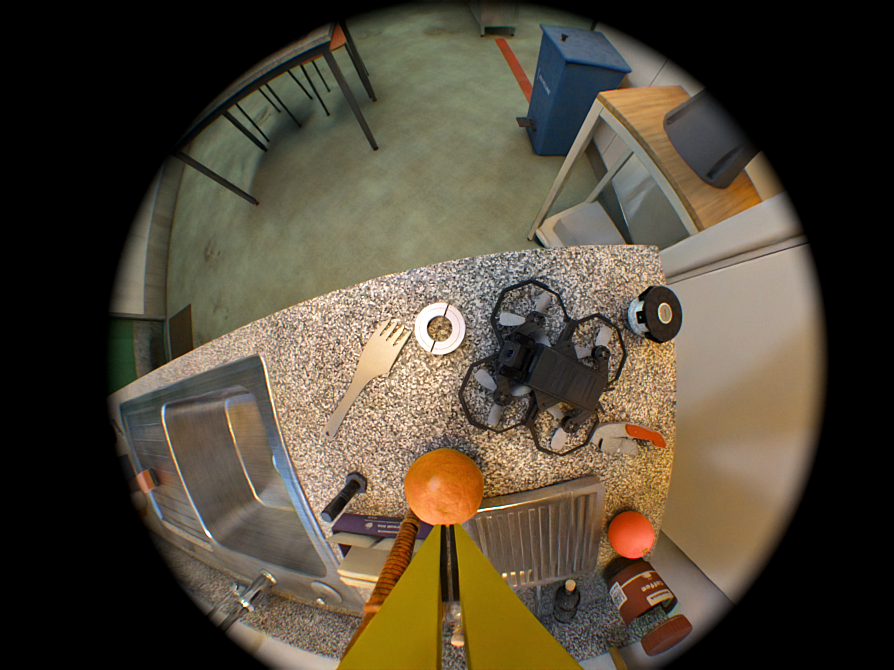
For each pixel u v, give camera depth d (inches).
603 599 9.40
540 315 7.31
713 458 8.57
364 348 8.62
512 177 40.86
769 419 5.29
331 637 8.23
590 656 6.10
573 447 8.74
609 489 8.85
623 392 8.51
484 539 8.18
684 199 11.00
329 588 9.74
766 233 4.27
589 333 8.38
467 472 6.30
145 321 38.58
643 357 8.36
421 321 8.16
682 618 4.33
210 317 45.60
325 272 43.65
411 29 35.55
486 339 8.53
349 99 25.34
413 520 6.86
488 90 38.44
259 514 15.61
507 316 7.98
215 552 10.66
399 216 42.32
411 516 7.10
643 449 8.66
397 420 8.87
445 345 8.19
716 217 10.66
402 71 38.11
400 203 42.07
